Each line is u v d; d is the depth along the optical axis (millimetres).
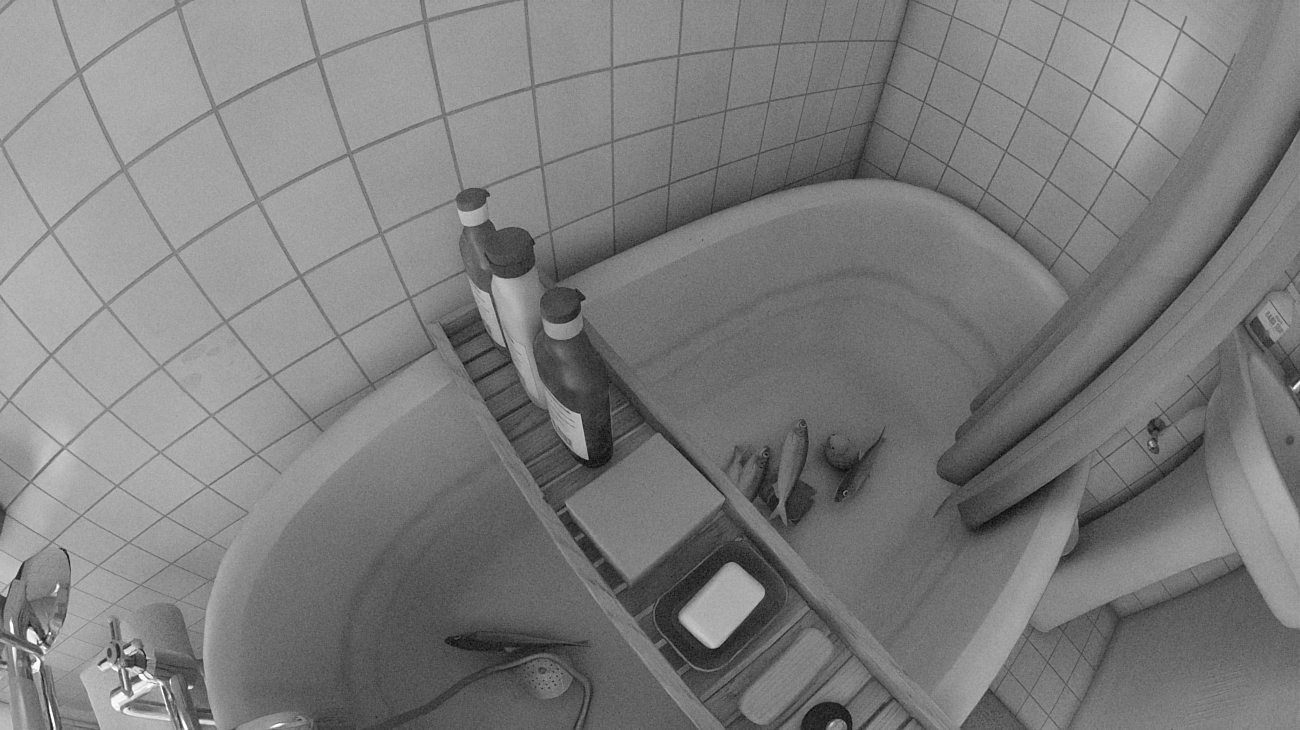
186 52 203
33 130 115
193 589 552
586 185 624
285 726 199
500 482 746
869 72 823
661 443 429
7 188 113
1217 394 378
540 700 658
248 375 451
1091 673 735
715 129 696
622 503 393
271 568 402
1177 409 583
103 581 375
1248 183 159
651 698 672
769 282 897
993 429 546
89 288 238
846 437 909
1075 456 421
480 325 571
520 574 791
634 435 489
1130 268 331
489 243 354
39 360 209
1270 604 200
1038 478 478
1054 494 469
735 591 367
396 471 553
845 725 295
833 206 826
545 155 547
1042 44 543
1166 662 503
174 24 178
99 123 173
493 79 432
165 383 363
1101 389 354
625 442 484
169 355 352
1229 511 294
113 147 197
